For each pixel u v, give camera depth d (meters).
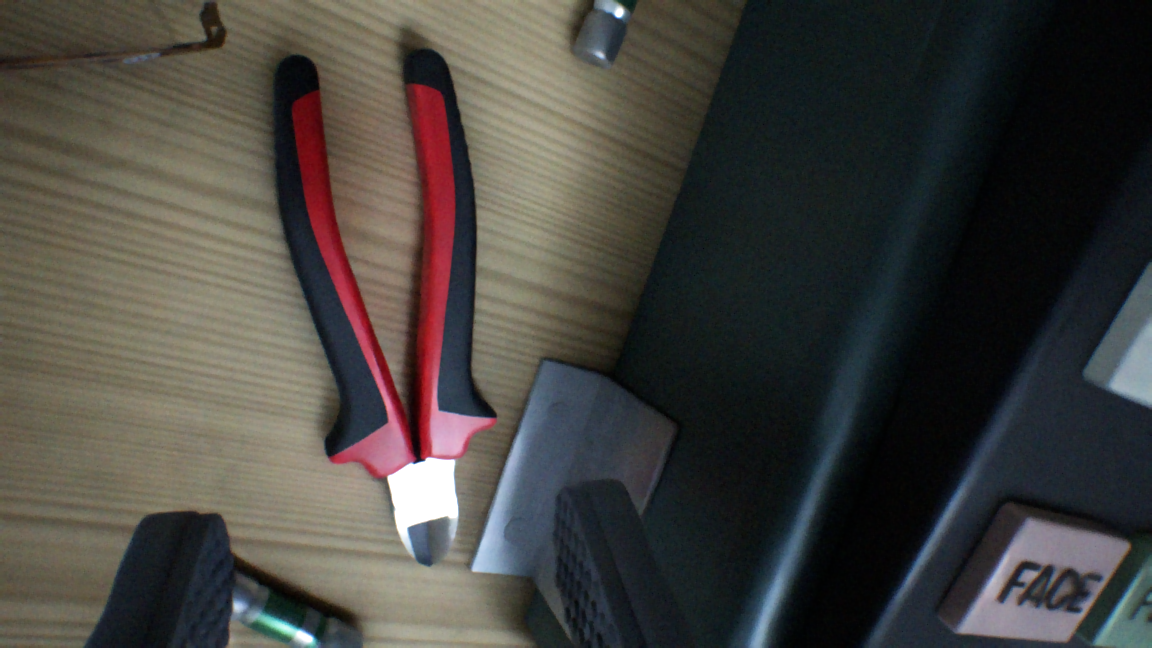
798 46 0.209
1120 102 0.141
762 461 0.181
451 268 0.211
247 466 0.215
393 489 0.223
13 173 0.175
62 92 0.175
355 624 0.242
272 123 0.195
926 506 0.155
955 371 0.157
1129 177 0.137
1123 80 0.142
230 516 0.217
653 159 0.243
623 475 0.227
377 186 0.210
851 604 0.165
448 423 0.222
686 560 0.196
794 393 0.177
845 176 0.180
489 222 0.226
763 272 0.198
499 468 0.249
